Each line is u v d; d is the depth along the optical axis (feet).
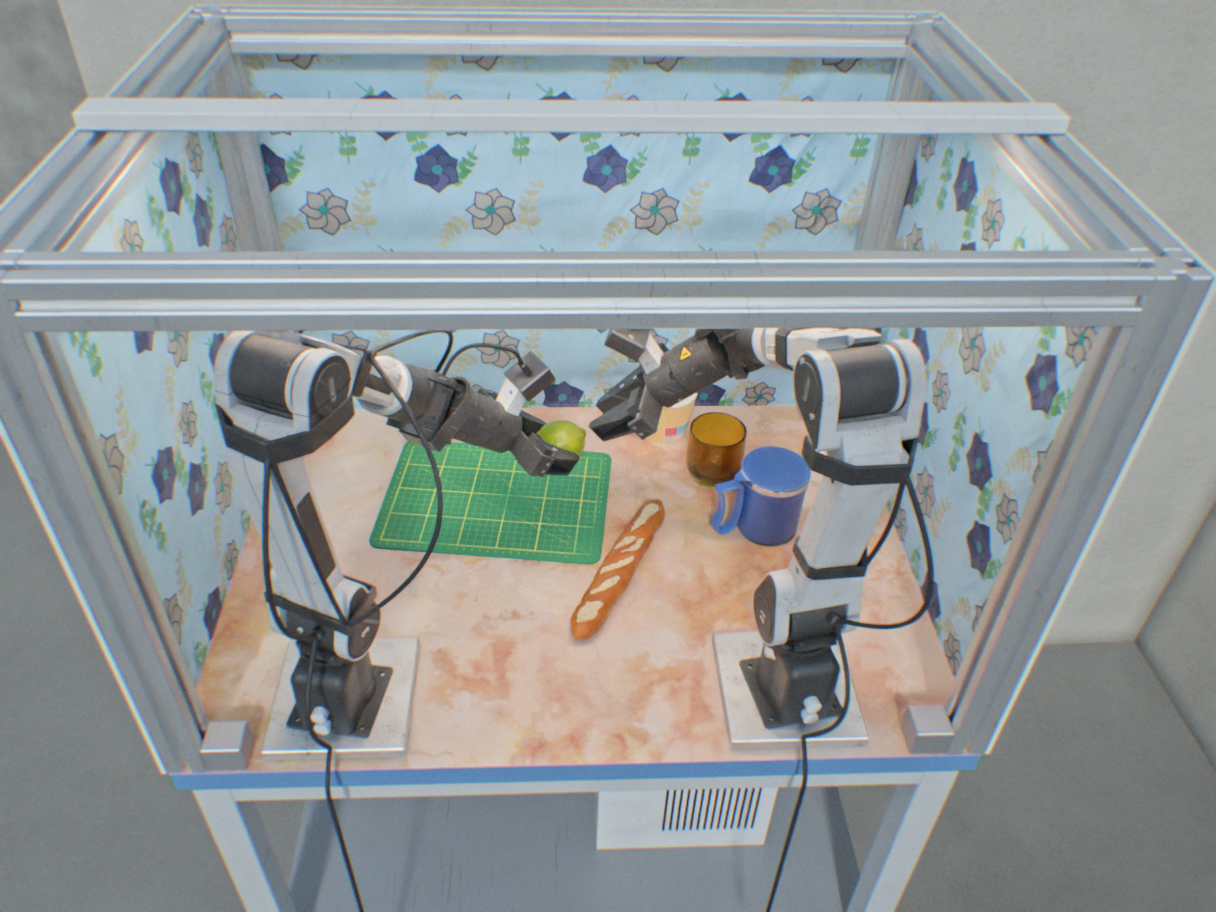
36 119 8.103
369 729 3.341
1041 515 2.710
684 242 4.310
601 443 4.657
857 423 2.660
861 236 4.271
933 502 3.813
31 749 5.994
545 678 3.600
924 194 3.872
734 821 4.639
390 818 4.861
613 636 3.757
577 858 4.721
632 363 4.715
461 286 2.124
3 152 8.259
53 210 2.326
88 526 2.535
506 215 4.193
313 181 4.061
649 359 3.569
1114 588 6.442
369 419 4.764
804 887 4.633
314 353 2.566
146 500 3.121
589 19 3.575
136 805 5.723
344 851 3.424
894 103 2.833
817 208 4.230
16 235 2.288
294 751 3.287
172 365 3.346
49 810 5.688
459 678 3.592
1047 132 2.802
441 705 3.500
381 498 4.331
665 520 4.258
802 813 4.926
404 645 3.638
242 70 3.730
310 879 4.616
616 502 4.341
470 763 3.322
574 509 4.288
